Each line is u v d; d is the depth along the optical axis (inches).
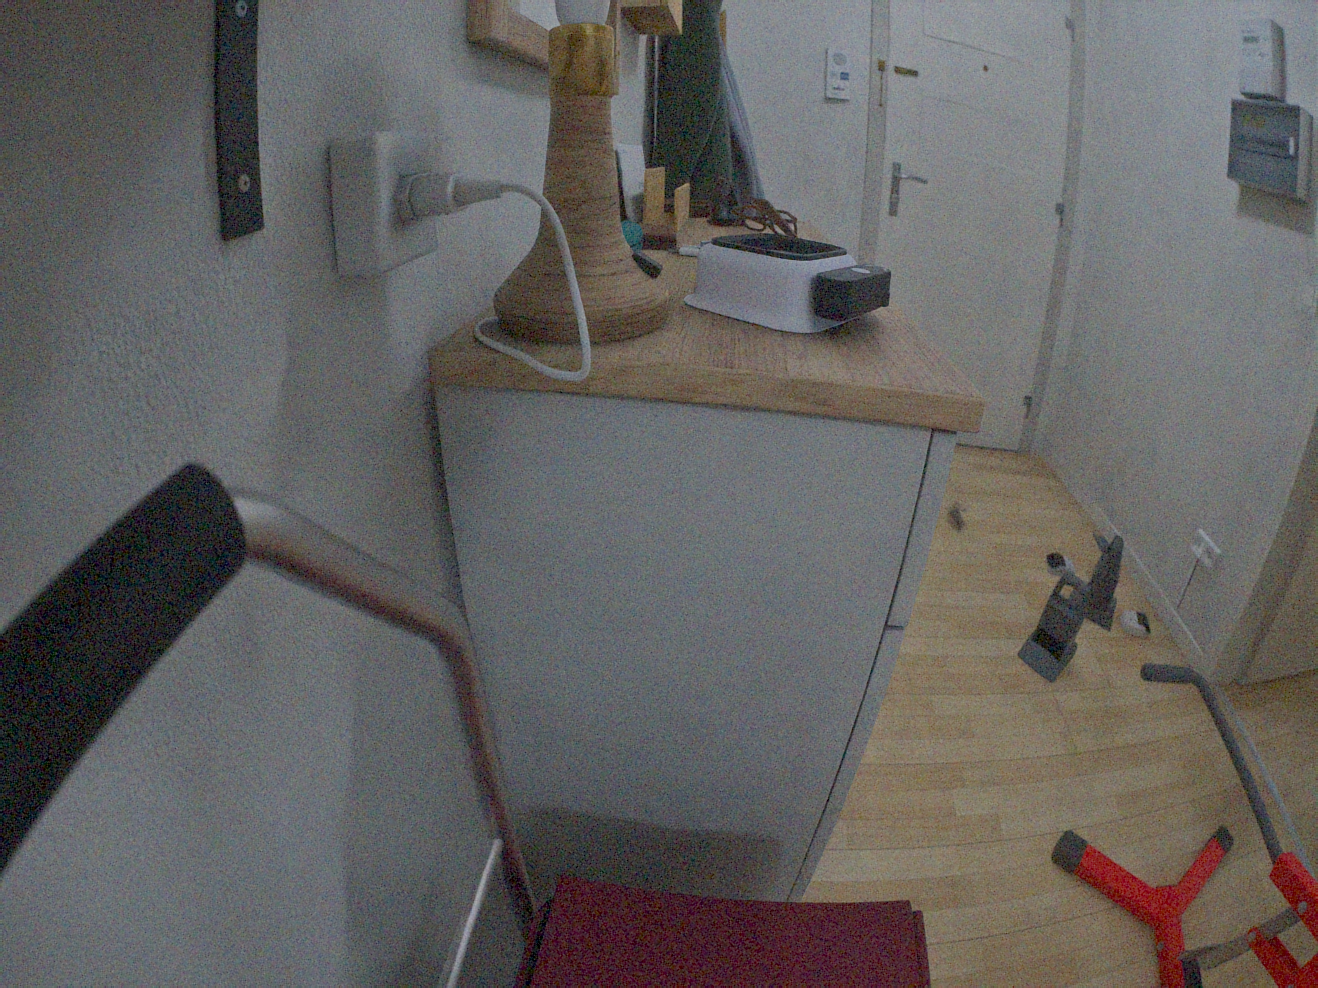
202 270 6.95
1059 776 40.65
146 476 6.22
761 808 19.60
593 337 14.13
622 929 11.80
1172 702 44.46
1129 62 57.24
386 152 9.80
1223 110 38.81
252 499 4.87
